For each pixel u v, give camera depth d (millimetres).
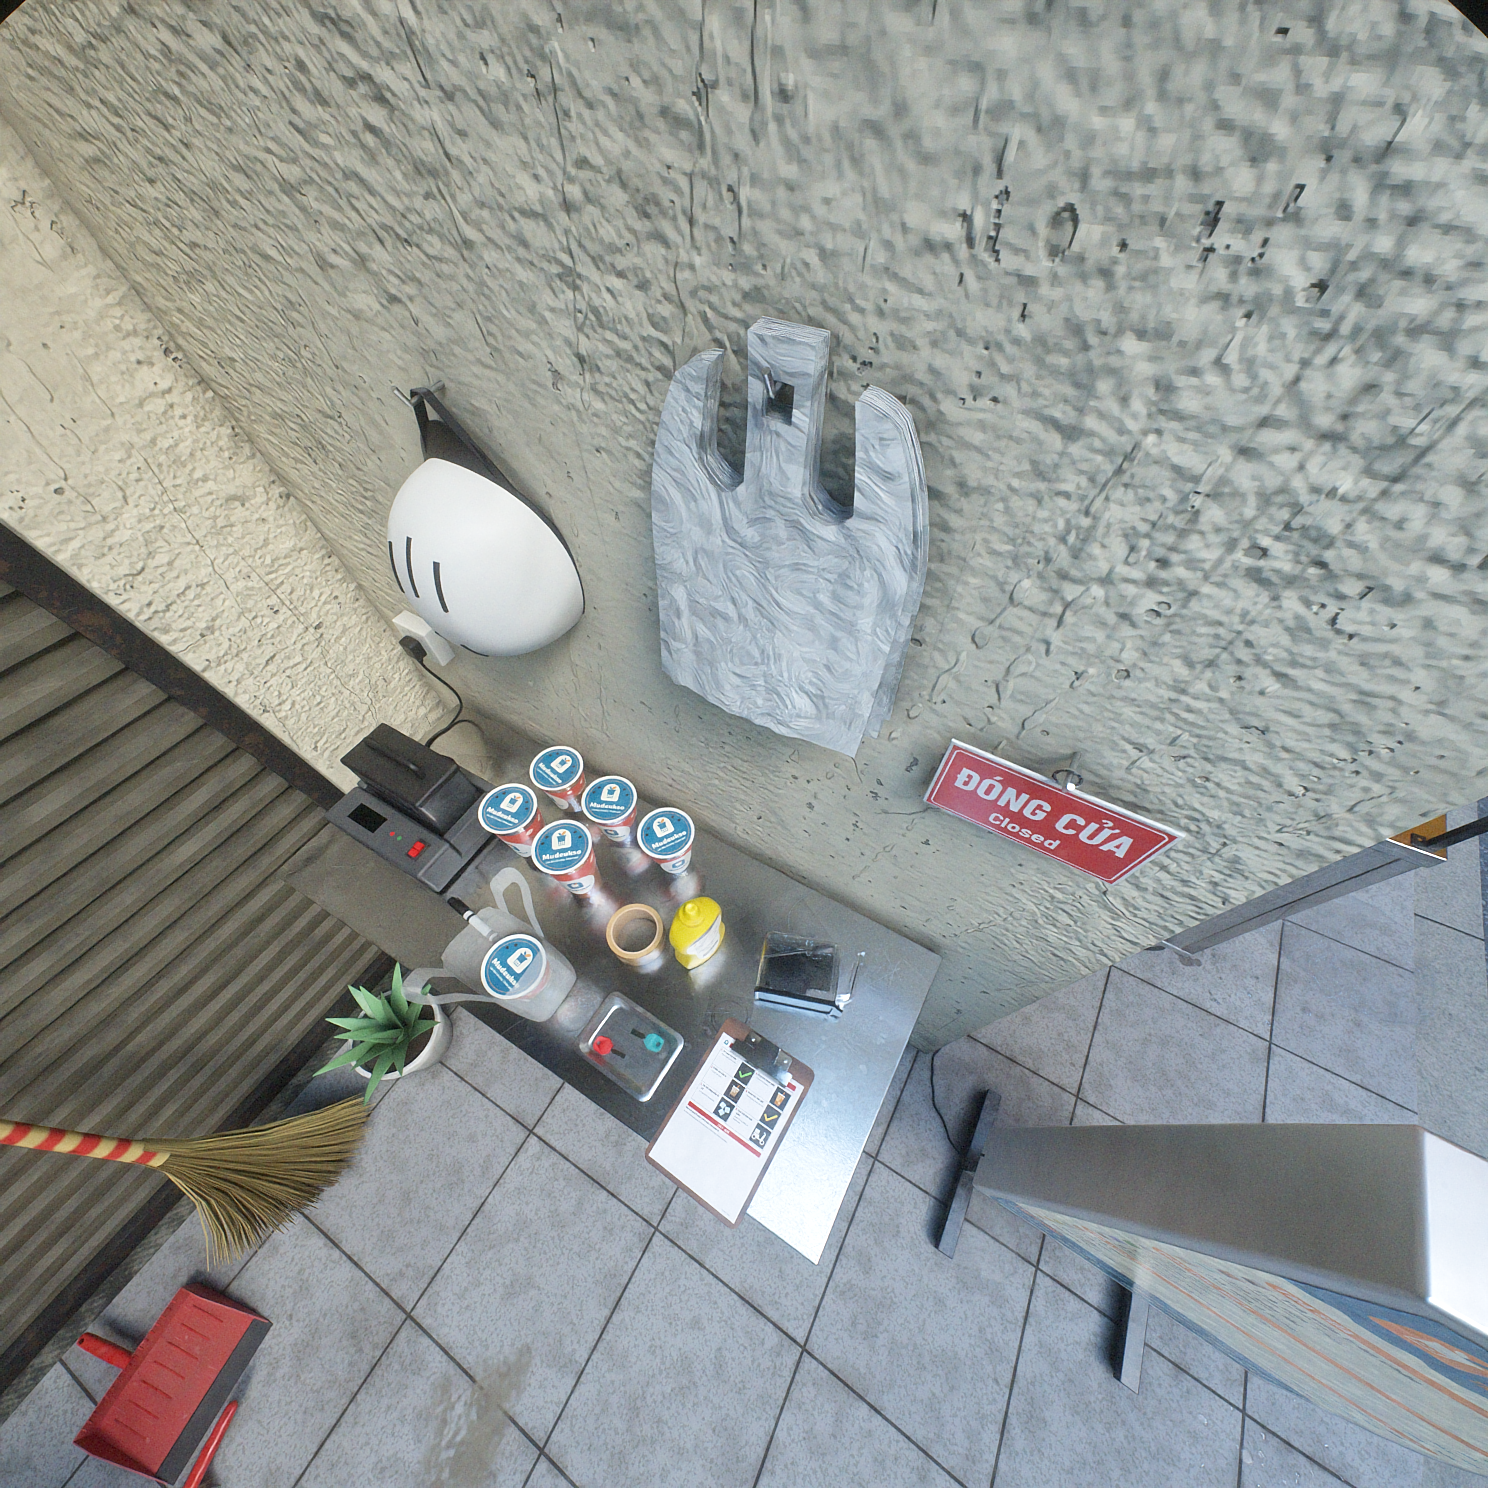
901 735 650
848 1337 1340
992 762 565
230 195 568
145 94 534
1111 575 406
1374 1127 500
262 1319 1385
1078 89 267
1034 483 387
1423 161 240
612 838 1117
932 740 630
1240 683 418
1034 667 494
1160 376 318
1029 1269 1395
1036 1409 1283
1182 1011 1682
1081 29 256
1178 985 1719
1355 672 379
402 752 1045
